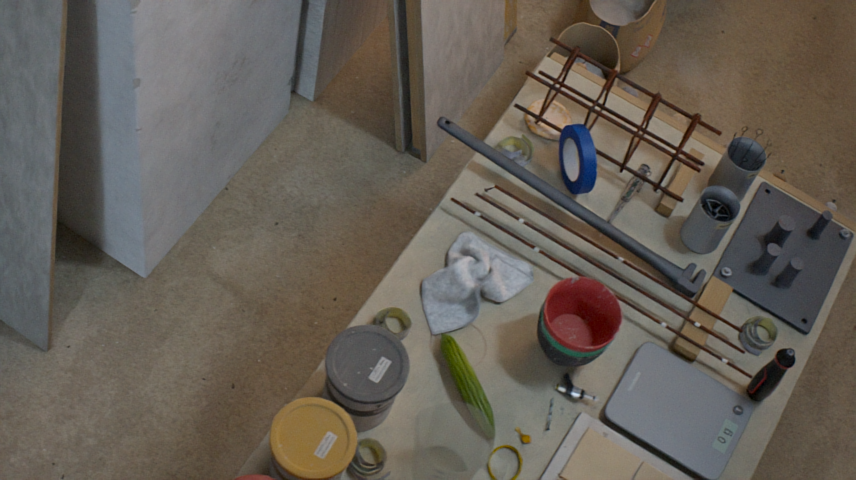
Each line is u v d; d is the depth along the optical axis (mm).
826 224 2258
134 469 2735
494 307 2204
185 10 2415
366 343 2003
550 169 2370
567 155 2346
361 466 2023
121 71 2396
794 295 2228
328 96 3316
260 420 2813
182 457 2756
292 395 2850
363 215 3121
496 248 2266
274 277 3015
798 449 2816
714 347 2176
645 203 2338
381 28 3452
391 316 2186
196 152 2859
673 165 2388
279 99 3169
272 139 3233
